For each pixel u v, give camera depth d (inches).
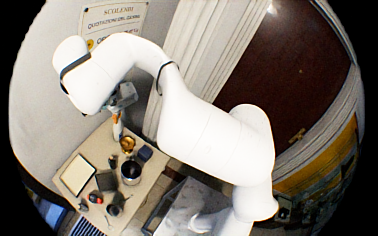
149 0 18.48
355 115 16.99
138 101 42.93
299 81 29.96
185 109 6.12
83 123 22.40
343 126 21.35
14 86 3.46
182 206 25.01
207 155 6.02
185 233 20.77
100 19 13.03
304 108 32.90
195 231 21.31
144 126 38.84
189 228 21.81
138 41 7.34
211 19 18.01
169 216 22.66
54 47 9.08
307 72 27.30
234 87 40.18
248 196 8.00
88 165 20.77
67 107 16.50
